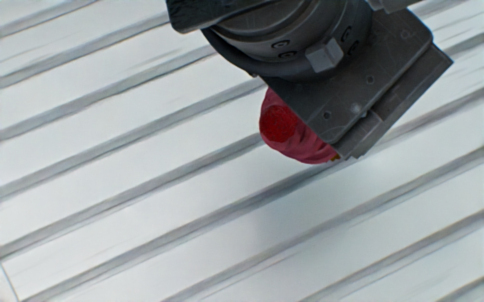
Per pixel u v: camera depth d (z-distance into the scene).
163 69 0.802
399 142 0.775
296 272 0.722
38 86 0.783
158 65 0.797
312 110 0.572
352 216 0.754
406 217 0.746
